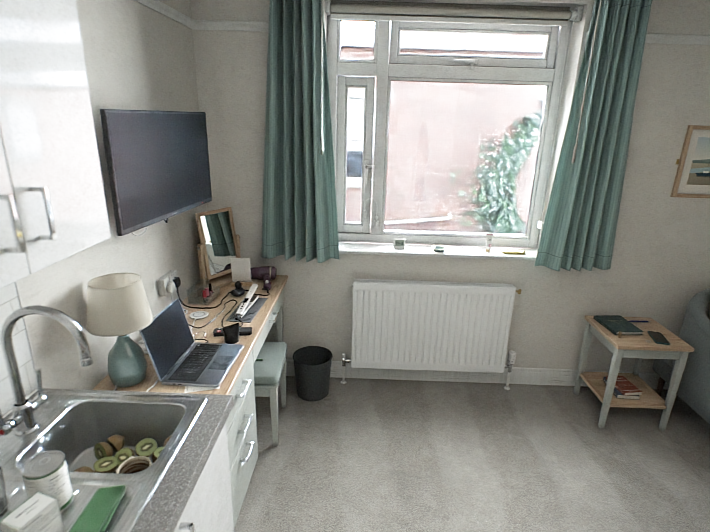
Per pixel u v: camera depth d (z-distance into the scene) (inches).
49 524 33.80
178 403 51.46
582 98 96.15
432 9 95.93
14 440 44.94
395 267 112.27
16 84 34.12
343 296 114.92
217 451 51.44
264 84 99.59
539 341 117.90
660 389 116.58
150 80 78.85
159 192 70.34
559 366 120.08
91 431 52.19
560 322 116.12
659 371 113.94
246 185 106.58
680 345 97.91
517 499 84.16
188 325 75.37
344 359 116.71
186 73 94.08
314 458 92.64
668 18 94.22
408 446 96.88
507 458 94.32
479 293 109.31
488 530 77.59
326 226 105.39
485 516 80.32
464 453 95.36
